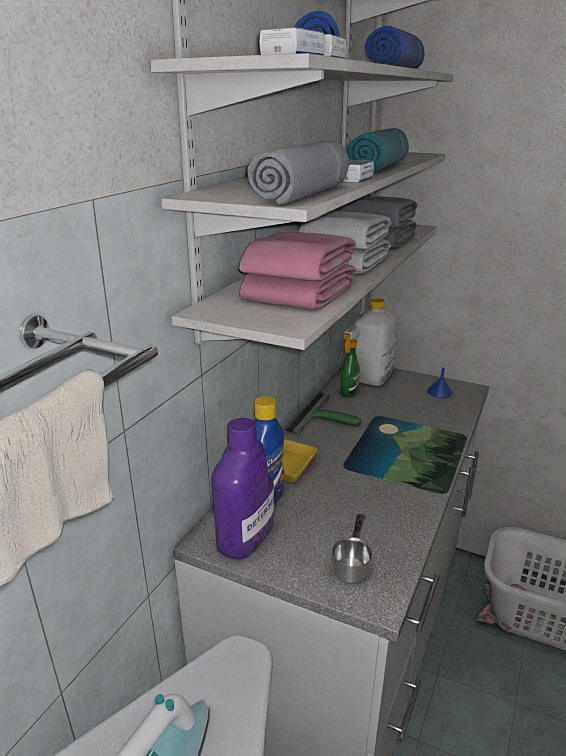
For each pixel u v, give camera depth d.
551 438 2.065
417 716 1.779
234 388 1.374
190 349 1.171
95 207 0.861
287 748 1.374
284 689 1.283
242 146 1.201
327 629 1.140
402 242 1.545
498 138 1.776
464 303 2.028
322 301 1.108
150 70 0.909
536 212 1.806
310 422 1.737
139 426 1.065
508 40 1.661
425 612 1.204
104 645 1.091
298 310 1.089
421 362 2.193
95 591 1.036
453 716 1.777
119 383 0.990
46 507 0.589
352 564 1.211
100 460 0.653
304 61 0.783
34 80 0.722
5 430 0.540
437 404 1.833
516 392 2.062
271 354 1.526
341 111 1.641
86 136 0.818
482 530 2.351
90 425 0.632
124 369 0.683
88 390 0.624
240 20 1.104
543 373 1.990
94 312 0.903
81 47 0.777
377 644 1.095
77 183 0.821
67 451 0.613
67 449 0.612
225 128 1.131
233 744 0.864
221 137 1.125
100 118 0.835
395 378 1.999
